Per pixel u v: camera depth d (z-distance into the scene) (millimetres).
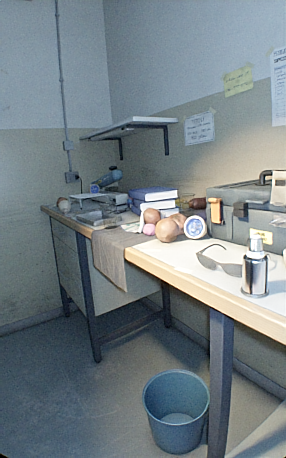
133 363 1397
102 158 2028
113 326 1762
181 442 824
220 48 1090
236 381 1199
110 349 1527
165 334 1637
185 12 1219
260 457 656
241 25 981
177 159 1451
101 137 1651
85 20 1842
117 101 1927
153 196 1048
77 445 907
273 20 867
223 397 554
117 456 857
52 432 968
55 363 1417
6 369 1360
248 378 1205
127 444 914
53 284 1887
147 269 647
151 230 826
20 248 1736
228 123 1127
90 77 1913
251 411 1013
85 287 1329
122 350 1512
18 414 1054
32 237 1777
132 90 1733
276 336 357
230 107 1104
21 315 1766
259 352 1147
